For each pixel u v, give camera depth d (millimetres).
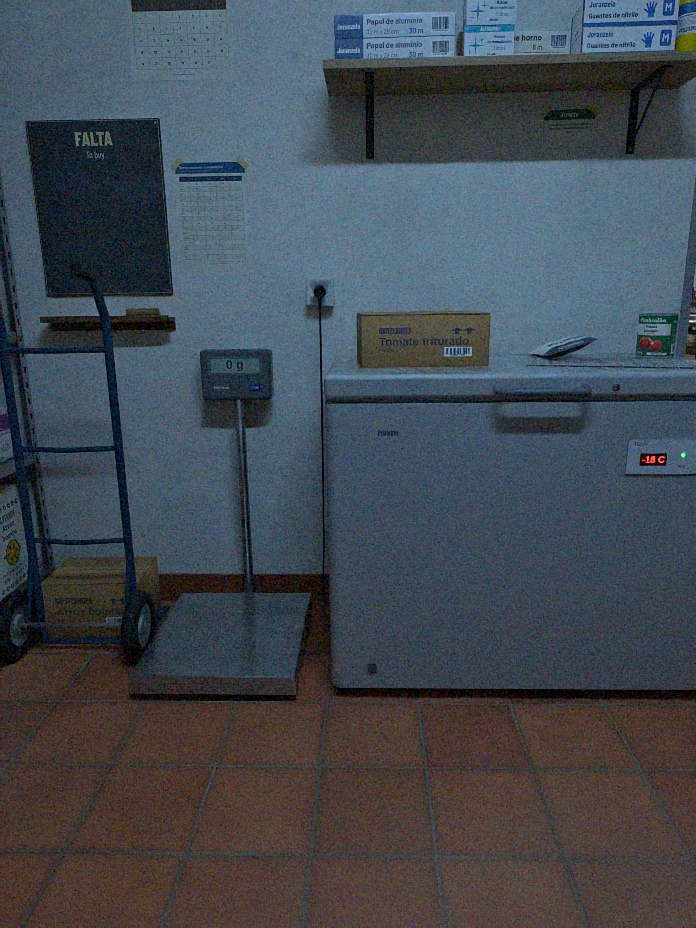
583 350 2041
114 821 1323
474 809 1342
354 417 1517
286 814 1335
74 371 2103
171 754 1515
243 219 1969
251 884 1177
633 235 1951
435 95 1870
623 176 1910
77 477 2194
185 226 1979
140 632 1888
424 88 1813
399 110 1883
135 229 1979
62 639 2019
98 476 2191
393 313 1627
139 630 1884
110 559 2173
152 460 2172
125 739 1569
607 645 1647
